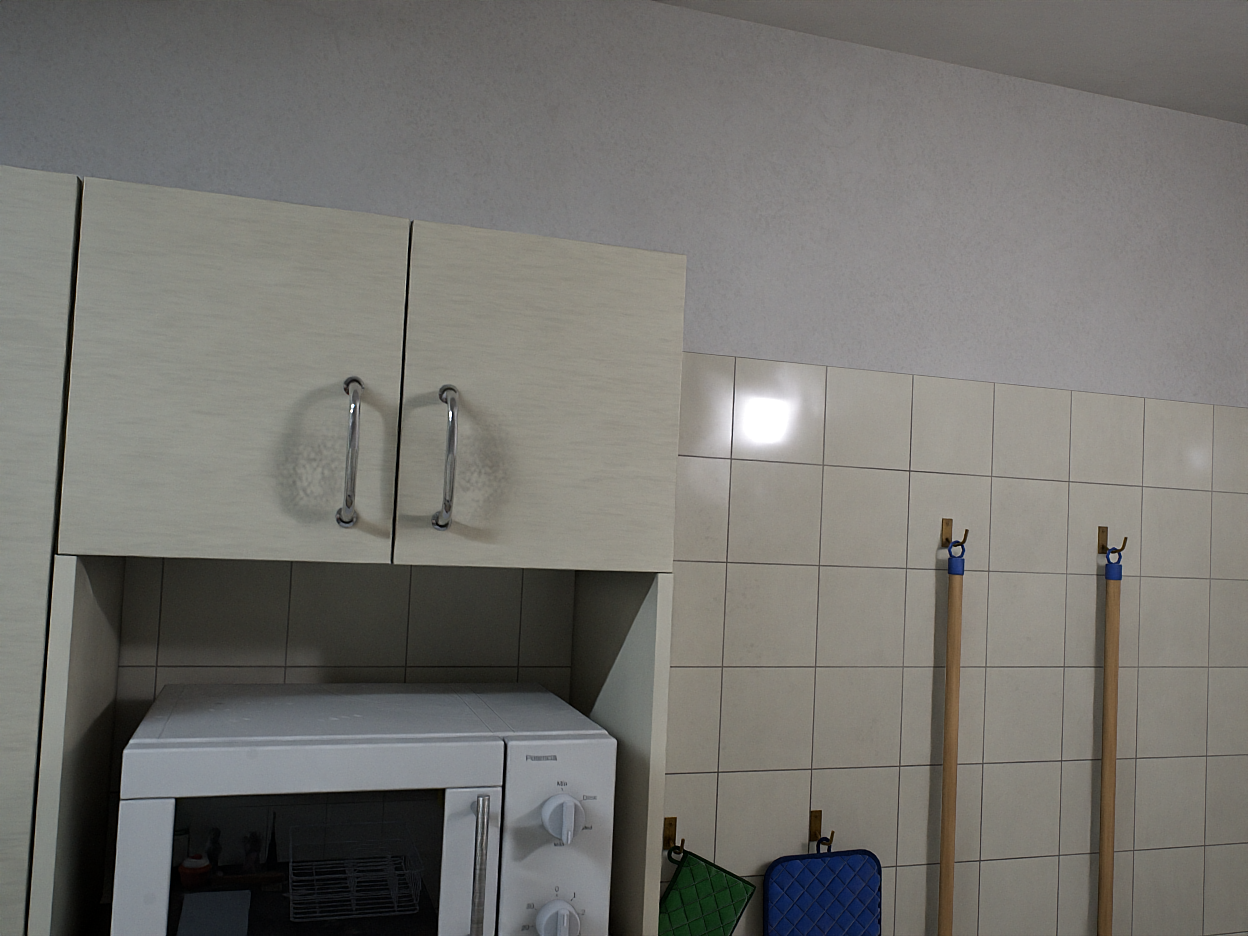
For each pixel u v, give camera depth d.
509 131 1.434
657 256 1.134
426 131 1.399
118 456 0.963
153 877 0.907
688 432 1.503
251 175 1.328
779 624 1.538
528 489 1.082
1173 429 1.777
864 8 1.498
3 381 0.936
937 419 1.633
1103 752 1.681
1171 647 1.762
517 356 1.083
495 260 1.078
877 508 1.595
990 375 1.666
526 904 1.007
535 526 1.083
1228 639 1.801
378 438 1.037
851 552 1.579
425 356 1.053
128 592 1.270
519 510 1.078
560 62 1.460
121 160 1.282
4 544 0.933
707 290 1.518
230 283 0.998
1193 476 1.788
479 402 1.069
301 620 1.331
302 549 1.011
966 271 1.657
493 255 1.078
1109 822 1.668
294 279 1.016
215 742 0.946
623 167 1.484
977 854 1.632
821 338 1.574
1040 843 1.669
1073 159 1.729
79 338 0.956
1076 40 1.564
